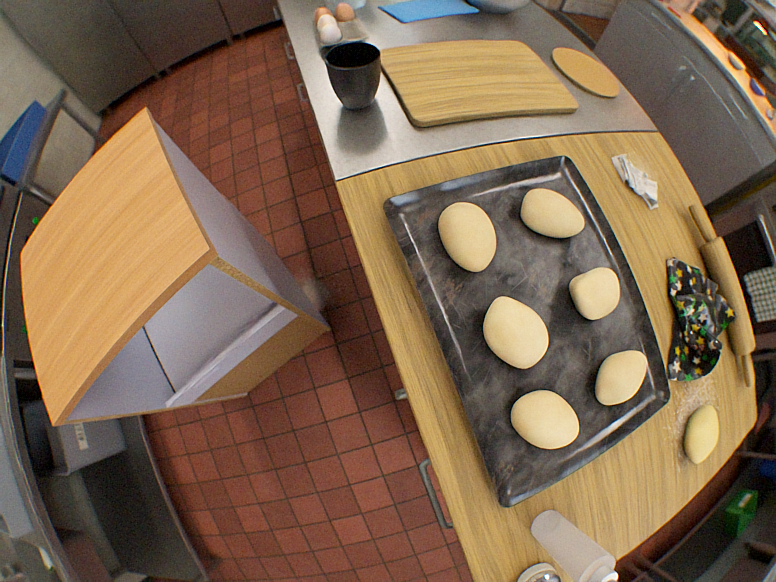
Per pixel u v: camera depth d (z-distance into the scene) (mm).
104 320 334
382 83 470
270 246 1243
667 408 362
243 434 1205
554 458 352
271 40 1700
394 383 1252
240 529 1113
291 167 1443
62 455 751
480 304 390
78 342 327
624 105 483
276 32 1725
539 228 390
